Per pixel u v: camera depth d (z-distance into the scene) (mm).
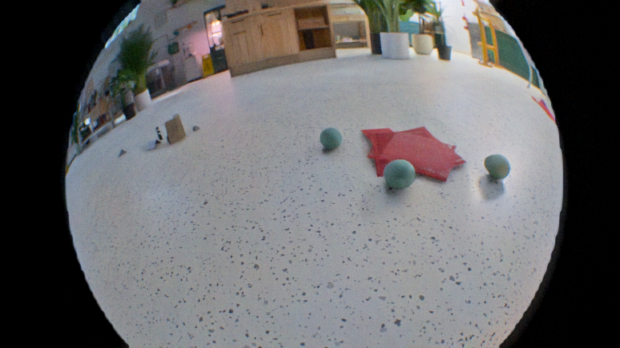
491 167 419
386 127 730
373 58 2581
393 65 1951
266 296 306
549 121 725
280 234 409
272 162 635
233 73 2926
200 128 1056
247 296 307
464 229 343
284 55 2888
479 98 962
